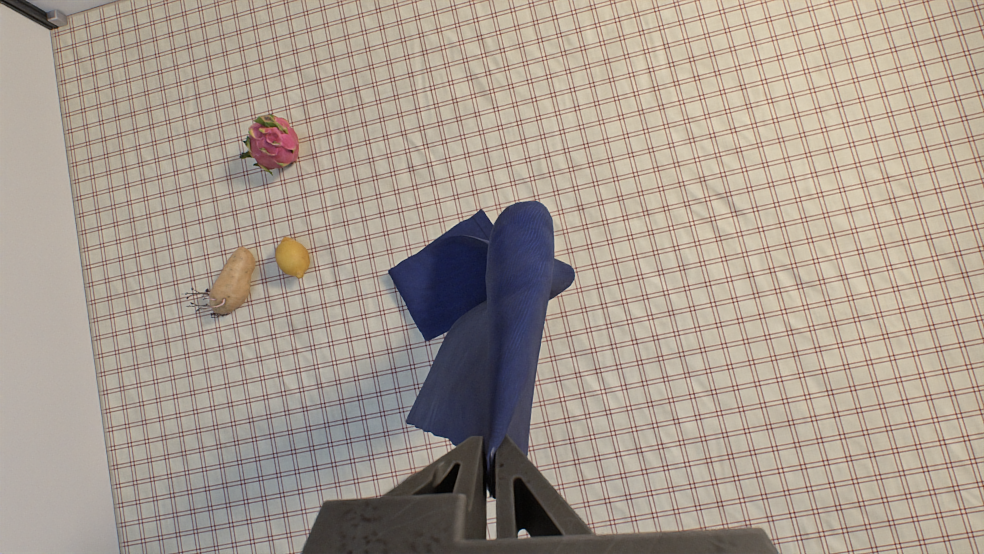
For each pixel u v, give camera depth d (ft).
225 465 1.937
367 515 0.233
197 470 1.948
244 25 2.076
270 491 1.908
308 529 1.879
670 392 1.768
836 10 1.805
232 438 1.942
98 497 1.918
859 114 1.768
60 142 2.107
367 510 0.236
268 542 1.893
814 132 1.781
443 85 1.955
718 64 1.838
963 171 1.714
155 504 1.957
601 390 1.796
